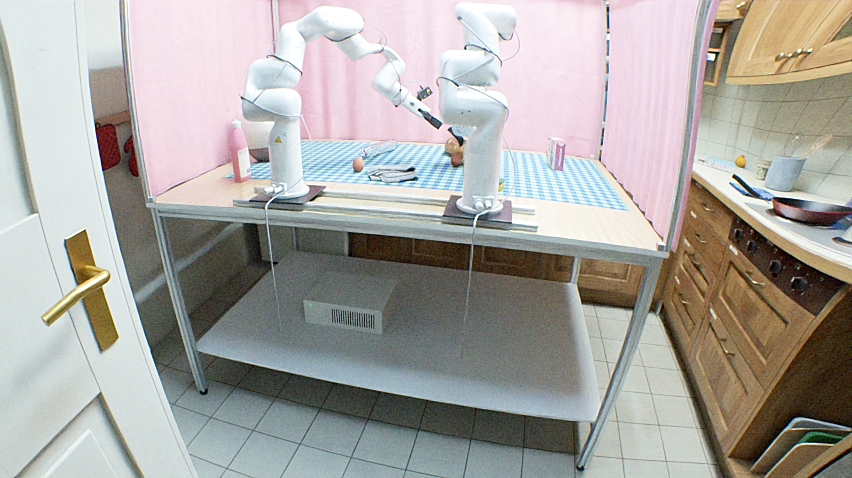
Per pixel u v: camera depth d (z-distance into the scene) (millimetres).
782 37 1345
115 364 641
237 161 1520
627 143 1424
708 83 1787
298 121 1217
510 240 1101
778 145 1652
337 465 1495
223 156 1846
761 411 1031
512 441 1546
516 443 1536
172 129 1516
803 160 1400
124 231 1853
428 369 1605
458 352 1686
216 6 1575
